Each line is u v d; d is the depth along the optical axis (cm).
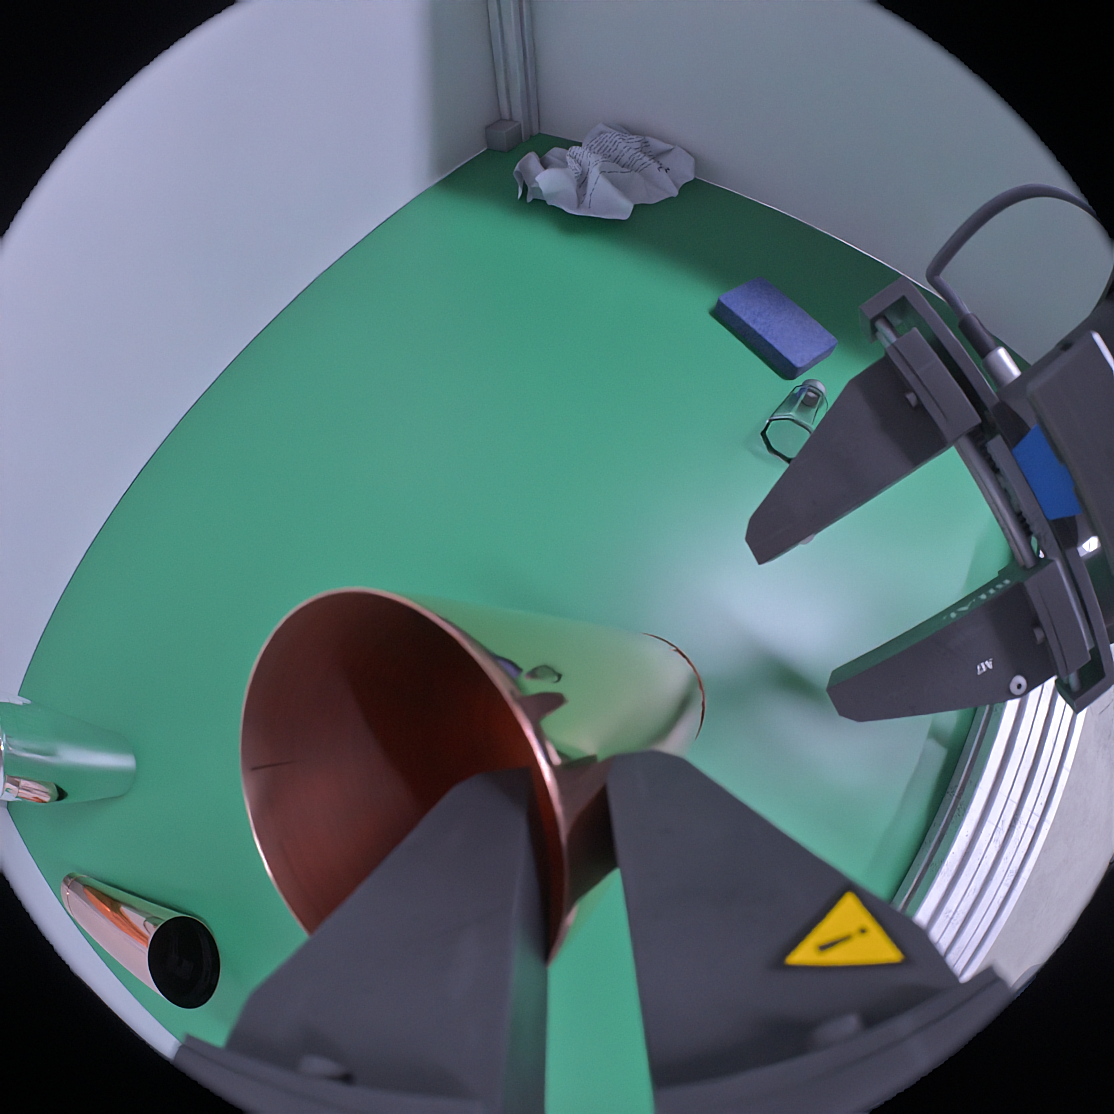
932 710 13.4
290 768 12.5
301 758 12.9
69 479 36.9
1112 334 8.1
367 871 12.6
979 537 39.4
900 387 13.6
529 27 45.5
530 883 7.3
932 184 38.5
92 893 25.3
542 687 8.8
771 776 34.0
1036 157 22.7
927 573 38.5
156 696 37.1
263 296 48.2
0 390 24.8
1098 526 6.2
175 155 28.4
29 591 36.1
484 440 44.1
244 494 43.4
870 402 14.2
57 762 24.5
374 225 55.5
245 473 44.2
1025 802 27.5
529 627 11.1
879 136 37.9
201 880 31.7
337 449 44.5
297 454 44.5
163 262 35.1
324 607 11.0
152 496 44.0
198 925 29.3
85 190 22.0
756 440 43.2
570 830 7.4
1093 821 90.9
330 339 49.3
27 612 36.5
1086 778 97.9
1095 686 10.0
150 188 28.6
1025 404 10.7
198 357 45.1
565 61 49.7
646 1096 25.1
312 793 12.9
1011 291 41.6
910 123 33.6
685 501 41.5
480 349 47.6
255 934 30.3
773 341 44.6
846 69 32.5
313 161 42.1
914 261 48.8
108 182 23.9
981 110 24.1
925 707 13.6
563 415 44.6
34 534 34.8
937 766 33.1
